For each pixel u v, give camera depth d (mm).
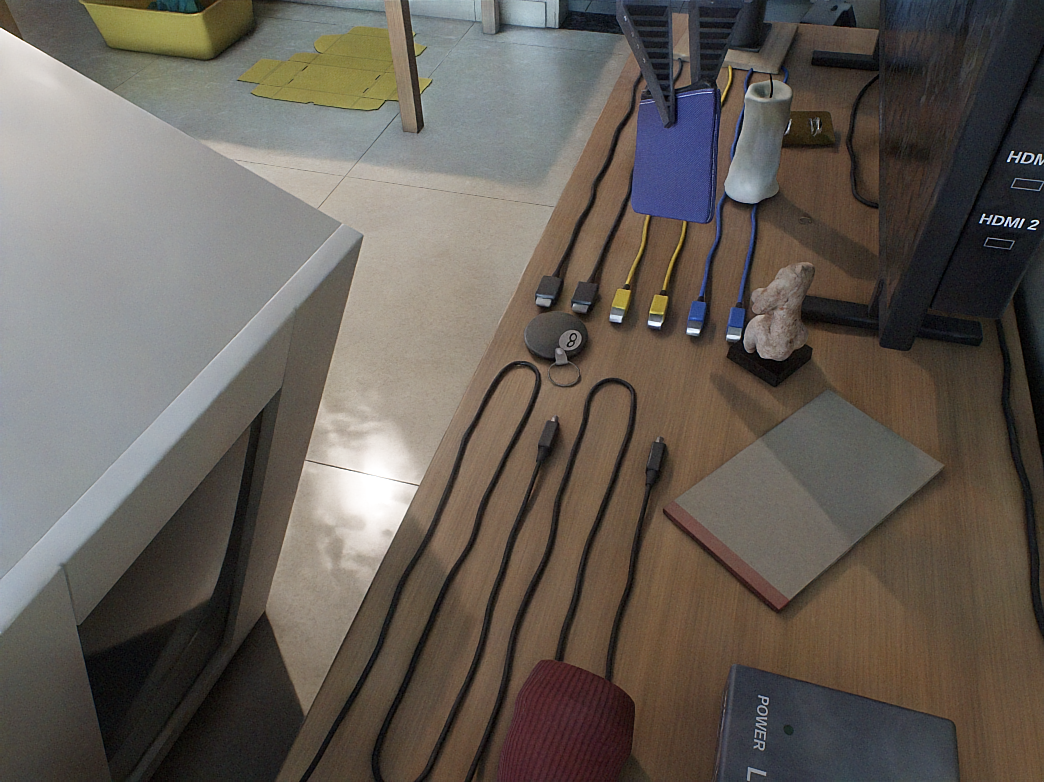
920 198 588
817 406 656
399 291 1663
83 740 602
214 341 491
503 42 2515
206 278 515
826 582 550
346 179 1971
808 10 2097
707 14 626
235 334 499
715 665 510
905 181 658
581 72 2356
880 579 551
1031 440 634
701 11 621
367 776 468
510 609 540
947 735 438
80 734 585
